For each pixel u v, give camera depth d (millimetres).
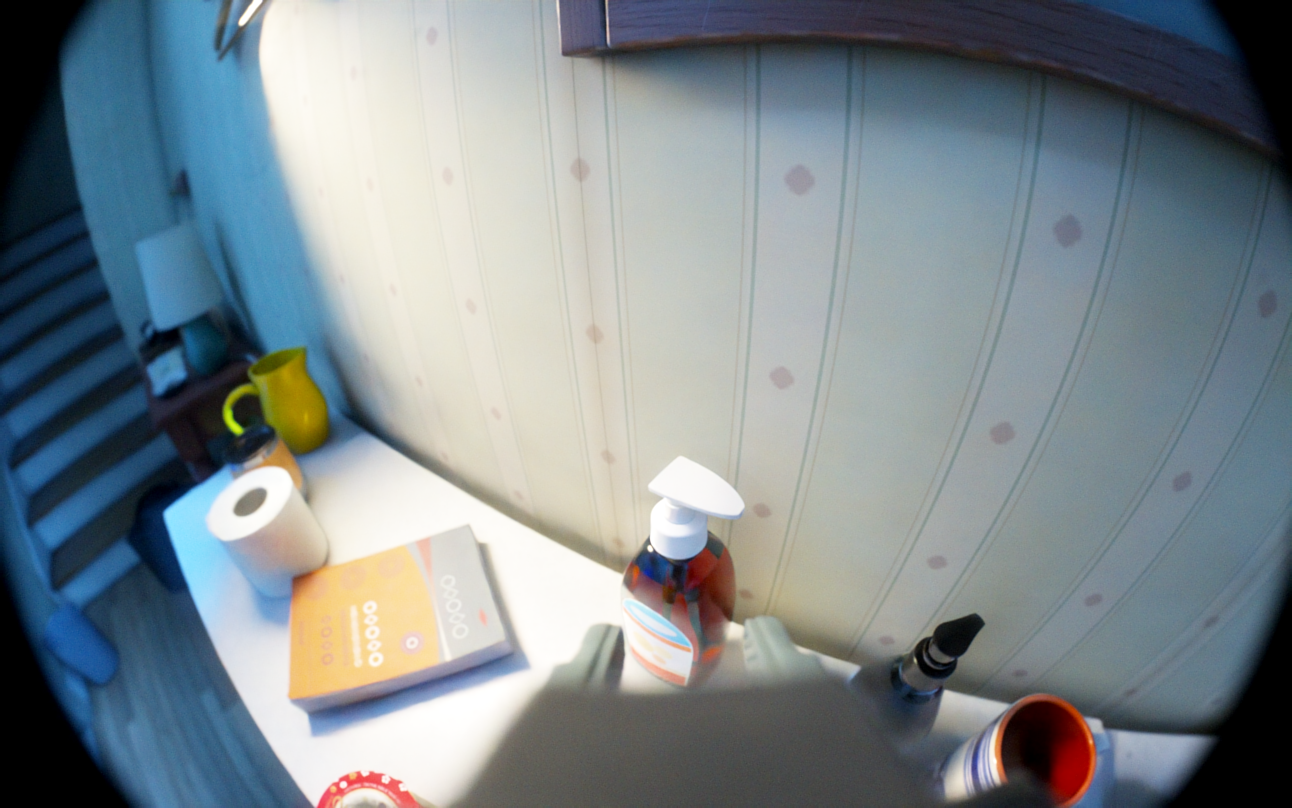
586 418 365
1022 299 172
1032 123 137
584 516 438
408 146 326
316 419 572
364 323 504
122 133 825
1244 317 102
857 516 278
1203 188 98
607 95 230
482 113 275
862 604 311
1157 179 112
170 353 938
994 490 219
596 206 269
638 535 408
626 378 323
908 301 204
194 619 985
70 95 579
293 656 294
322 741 253
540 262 312
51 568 757
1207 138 88
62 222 1273
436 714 295
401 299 431
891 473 251
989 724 187
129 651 786
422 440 562
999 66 133
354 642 318
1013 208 158
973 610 260
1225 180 89
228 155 577
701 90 205
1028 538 217
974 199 166
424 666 309
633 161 243
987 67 136
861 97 171
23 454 793
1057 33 99
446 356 432
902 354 218
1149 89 87
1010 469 209
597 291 299
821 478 279
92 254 1431
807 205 209
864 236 201
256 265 687
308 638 313
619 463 371
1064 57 102
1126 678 202
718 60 193
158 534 967
